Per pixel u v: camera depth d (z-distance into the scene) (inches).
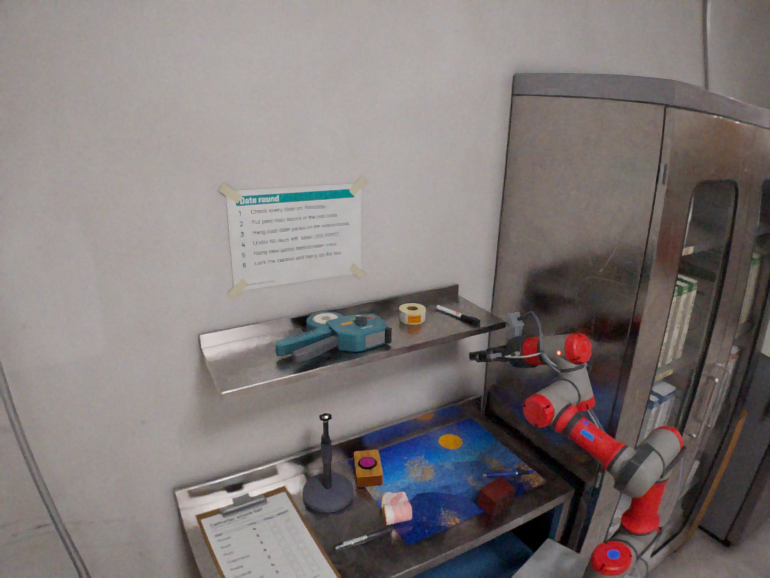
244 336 43.84
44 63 29.89
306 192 42.84
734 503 74.31
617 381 44.14
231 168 39.35
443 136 47.82
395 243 48.96
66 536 31.03
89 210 35.24
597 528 50.40
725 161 41.27
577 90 42.94
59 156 32.95
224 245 40.96
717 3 63.76
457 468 52.21
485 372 61.15
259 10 36.58
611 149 41.05
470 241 53.52
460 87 47.05
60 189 33.71
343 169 43.92
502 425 59.67
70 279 35.94
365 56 41.73
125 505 43.48
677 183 37.93
